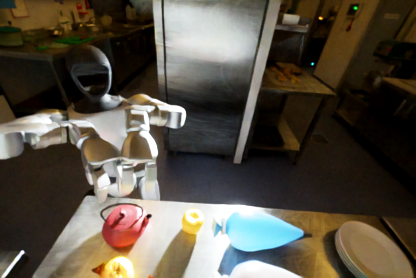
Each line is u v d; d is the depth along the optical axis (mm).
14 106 2240
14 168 1763
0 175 1686
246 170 2023
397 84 2139
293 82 1712
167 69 1519
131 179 457
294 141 2177
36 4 2453
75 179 1725
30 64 2441
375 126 2402
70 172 1785
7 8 1945
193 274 462
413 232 612
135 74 4092
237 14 1297
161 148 2191
